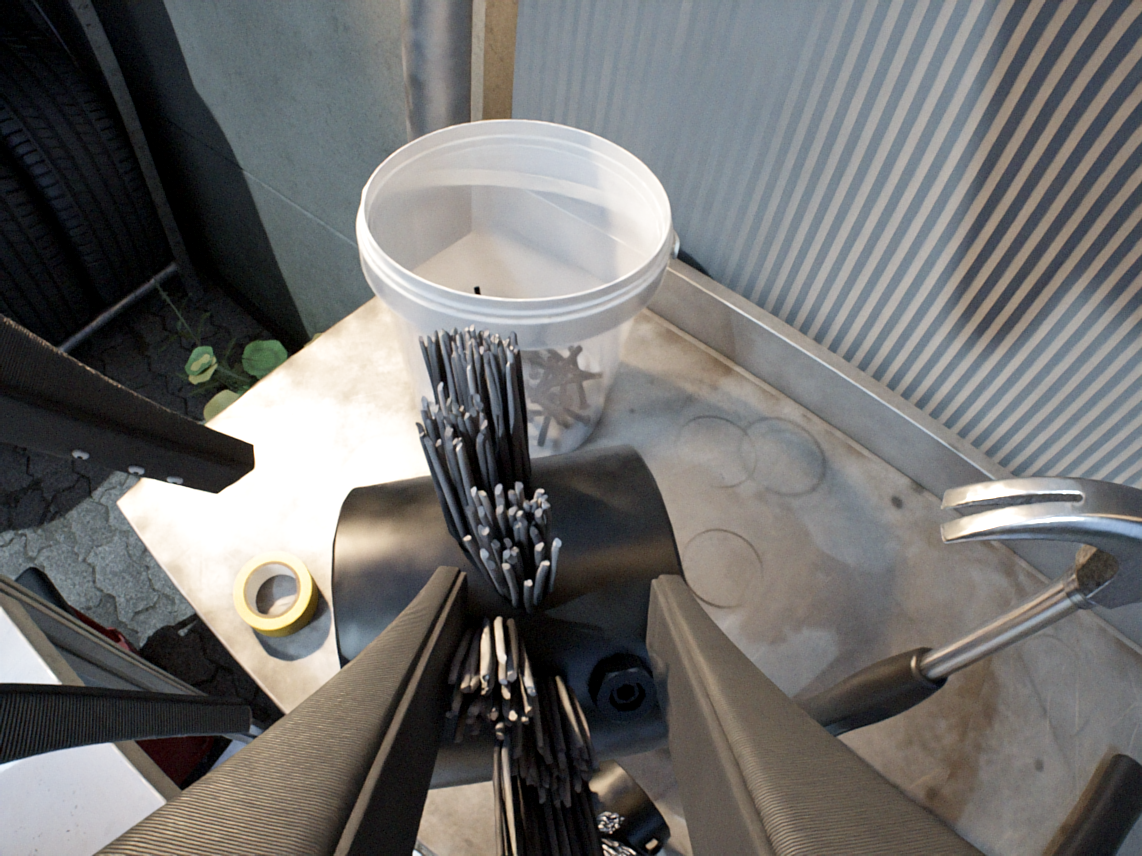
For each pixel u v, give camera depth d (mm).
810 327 569
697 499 512
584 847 95
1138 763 384
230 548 438
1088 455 450
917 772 399
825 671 440
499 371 105
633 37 479
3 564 1155
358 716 53
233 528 447
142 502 446
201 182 1374
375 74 740
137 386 1486
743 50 431
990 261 416
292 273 1341
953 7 318
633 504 112
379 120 800
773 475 534
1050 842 370
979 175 381
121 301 1435
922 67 358
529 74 569
